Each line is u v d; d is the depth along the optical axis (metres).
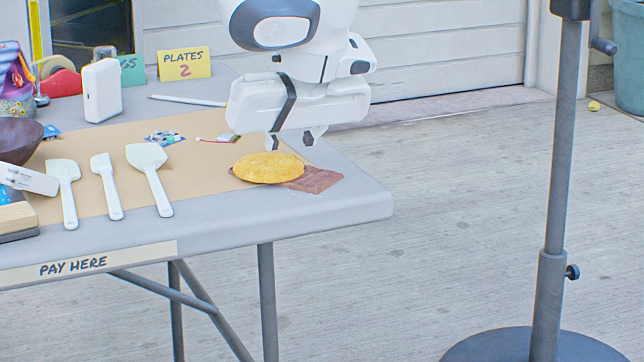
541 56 4.341
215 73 1.993
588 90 4.345
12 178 1.346
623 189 3.364
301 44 1.265
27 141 1.572
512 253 2.927
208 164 1.541
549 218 2.080
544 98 4.281
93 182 1.476
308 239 3.017
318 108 1.404
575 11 1.870
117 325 2.549
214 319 1.817
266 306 1.532
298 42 1.255
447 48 4.227
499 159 3.620
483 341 2.370
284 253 2.932
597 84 4.355
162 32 3.703
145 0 3.633
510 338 2.375
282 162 1.495
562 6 1.896
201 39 3.774
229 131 1.678
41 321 2.562
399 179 3.447
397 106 4.173
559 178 2.038
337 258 2.902
